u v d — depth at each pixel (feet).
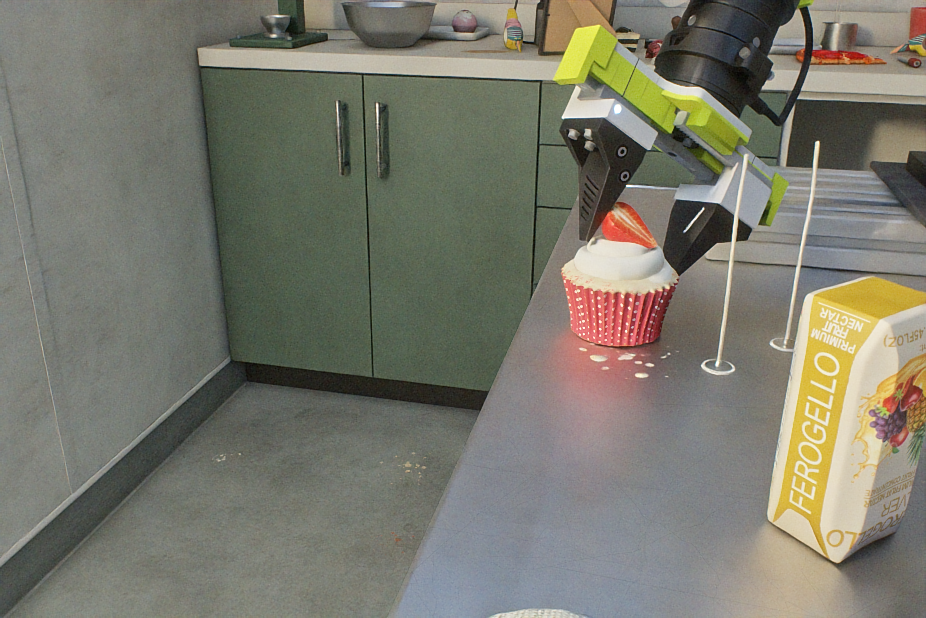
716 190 1.752
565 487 1.238
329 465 6.652
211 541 5.790
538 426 1.396
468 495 1.218
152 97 6.069
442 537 1.131
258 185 6.856
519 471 1.275
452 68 6.145
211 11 6.717
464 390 7.420
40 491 5.333
